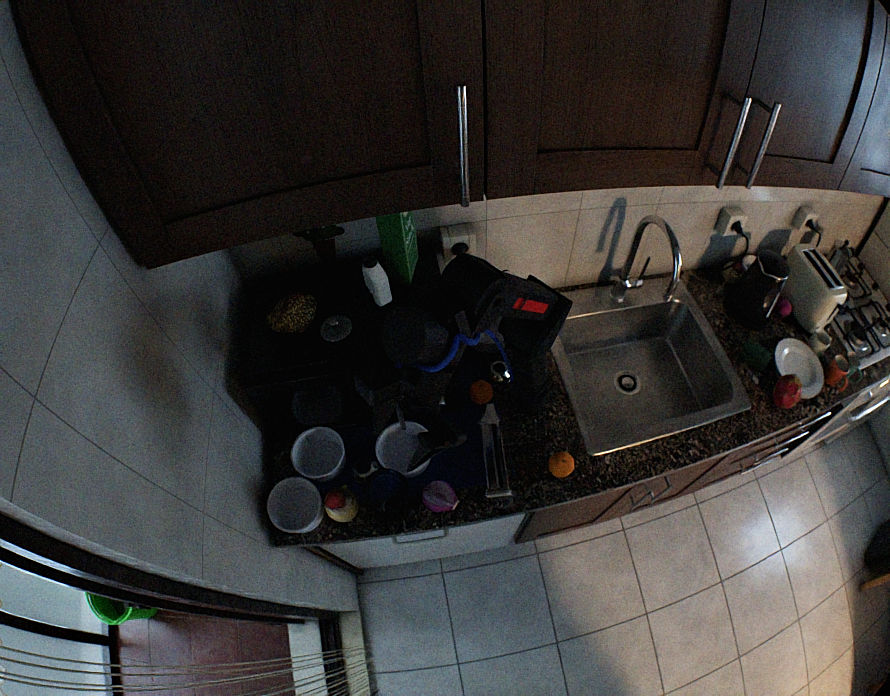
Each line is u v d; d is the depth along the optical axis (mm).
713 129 511
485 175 567
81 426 401
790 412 941
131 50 328
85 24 277
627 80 458
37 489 302
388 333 482
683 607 1393
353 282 976
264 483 960
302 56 396
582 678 1292
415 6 369
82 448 394
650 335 1327
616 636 1377
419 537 1166
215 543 660
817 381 947
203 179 493
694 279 1257
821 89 430
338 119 469
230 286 964
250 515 838
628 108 493
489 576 1601
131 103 380
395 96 457
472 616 1507
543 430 1009
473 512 908
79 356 418
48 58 281
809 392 932
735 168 572
